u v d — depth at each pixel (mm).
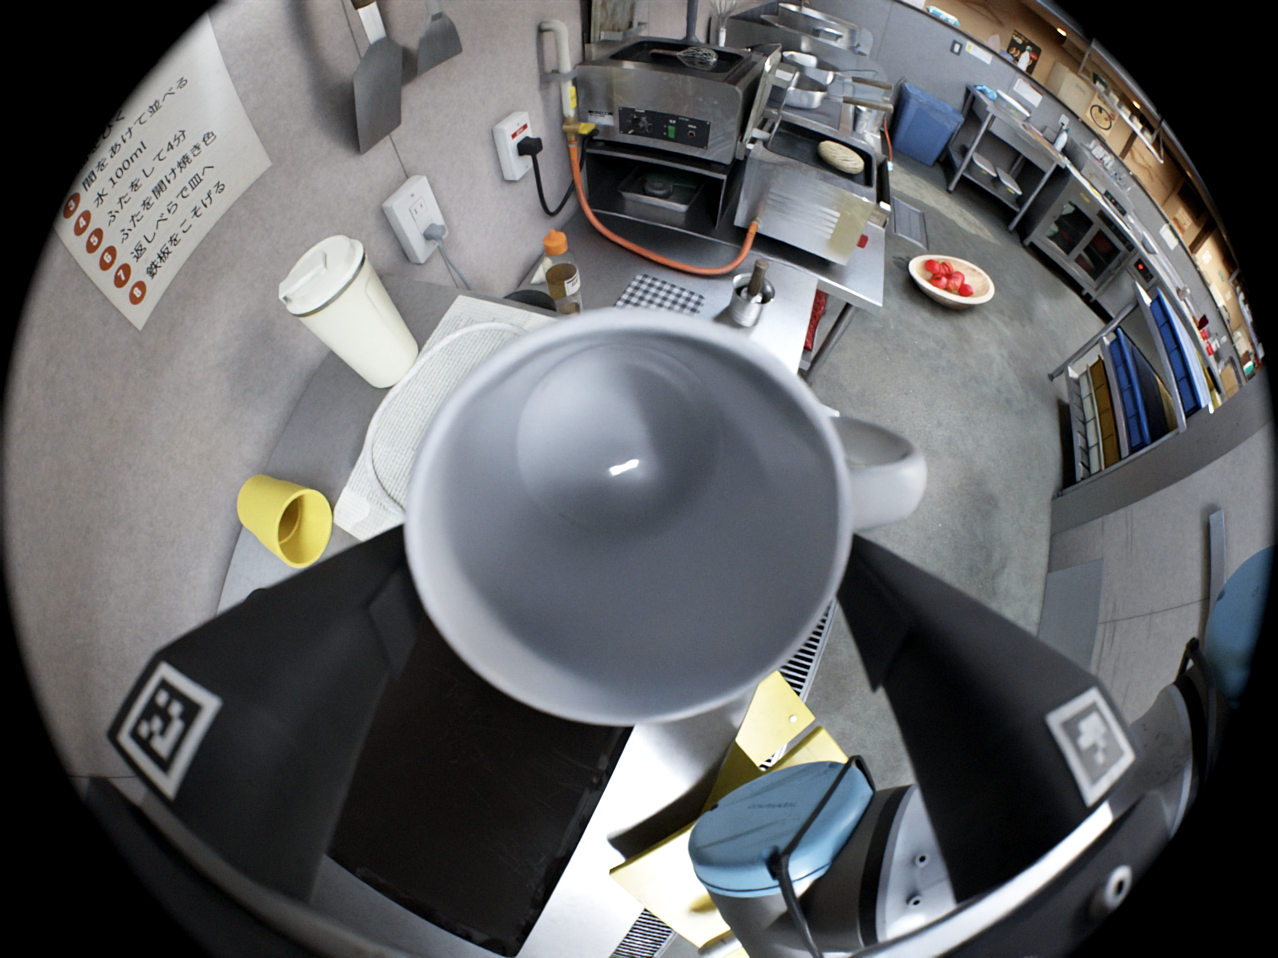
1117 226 936
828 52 892
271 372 373
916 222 1666
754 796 175
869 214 690
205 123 112
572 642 101
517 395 112
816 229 794
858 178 739
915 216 1688
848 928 83
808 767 179
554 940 257
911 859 89
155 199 112
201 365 266
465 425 72
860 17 1181
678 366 146
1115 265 1181
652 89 600
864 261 899
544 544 137
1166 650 389
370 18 158
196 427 283
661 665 96
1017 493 1227
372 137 322
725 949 192
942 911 66
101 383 135
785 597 87
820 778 162
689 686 87
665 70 557
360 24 179
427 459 64
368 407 426
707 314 832
